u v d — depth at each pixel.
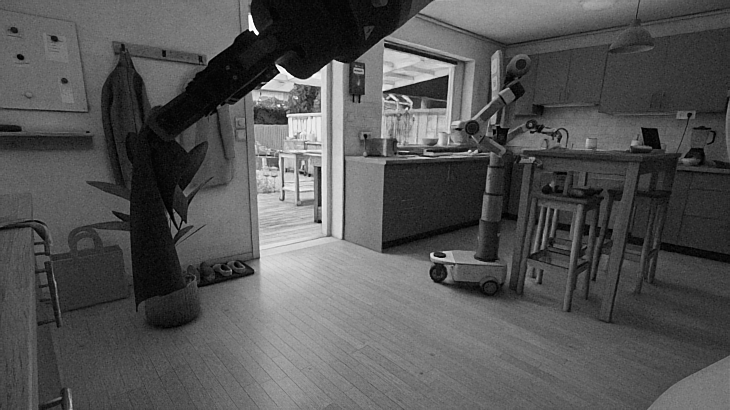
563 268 2.453
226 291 2.630
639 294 2.770
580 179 3.347
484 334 2.151
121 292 2.464
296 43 0.291
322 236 4.063
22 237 0.777
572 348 2.032
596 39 4.529
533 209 2.556
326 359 1.874
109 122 2.373
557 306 2.535
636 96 4.029
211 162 2.827
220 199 3.010
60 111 2.249
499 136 2.546
